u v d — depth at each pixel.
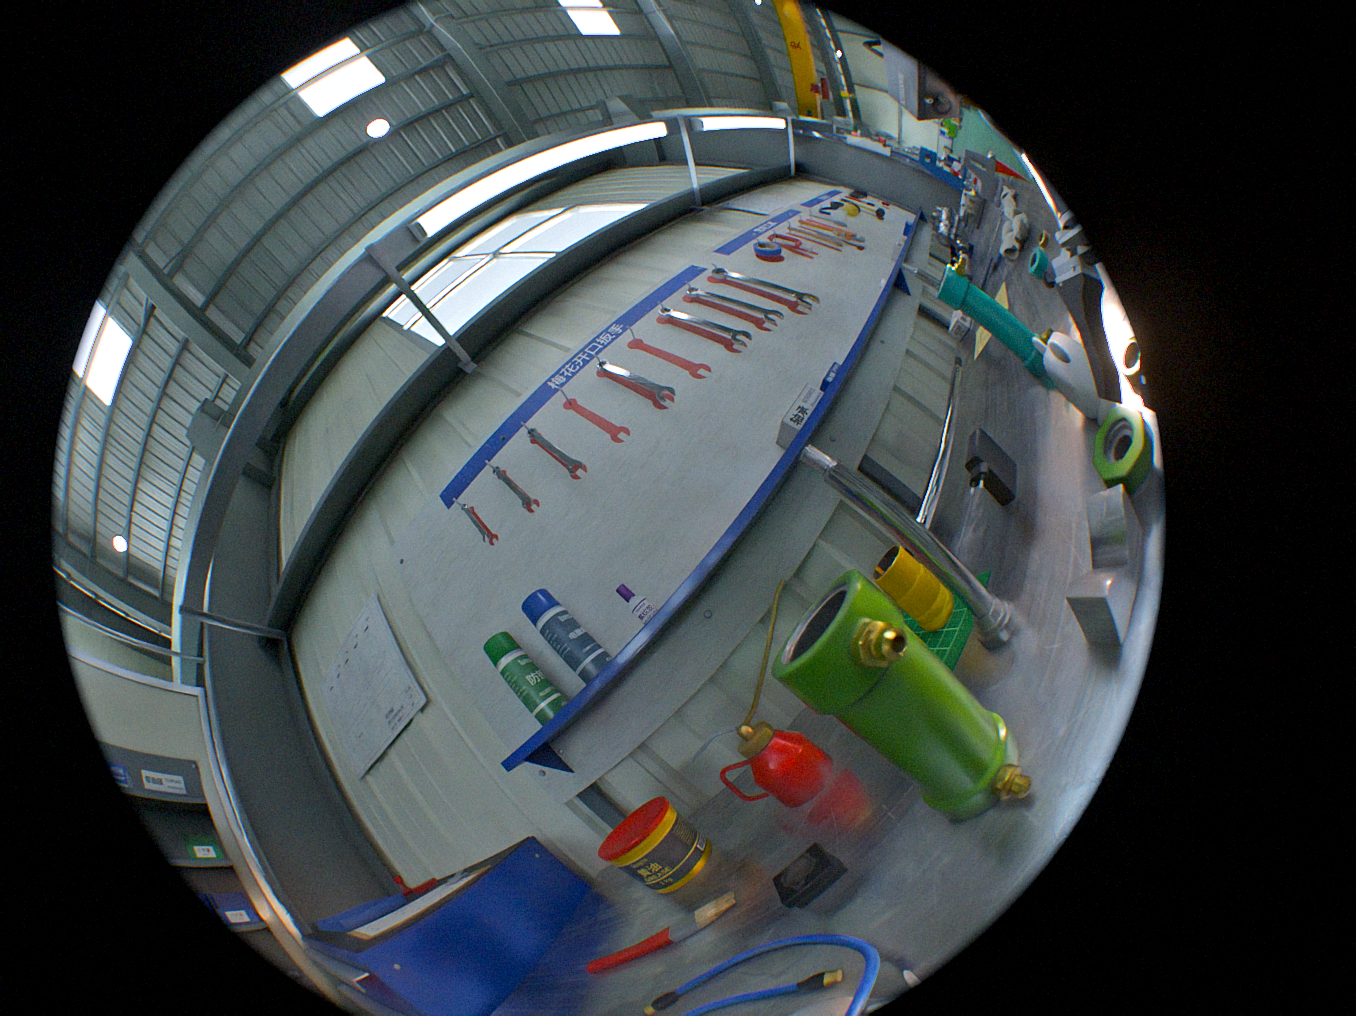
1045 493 0.101
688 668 0.516
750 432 0.632
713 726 0.505
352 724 0.706
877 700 0.099
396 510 0.958
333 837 0.452
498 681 0.603
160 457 1.244
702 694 0.534
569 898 0.325
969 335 0.402
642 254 1.104
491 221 2.198
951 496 0.341
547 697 0.491
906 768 0.085
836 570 0.532
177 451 1.527
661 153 1.847
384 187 1.959
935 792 0.067
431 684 0.696
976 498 0.253
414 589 0.752
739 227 1.059
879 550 0.512
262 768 0.430
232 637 0.693
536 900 0.288
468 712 0.645
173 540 1.762
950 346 0.552
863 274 0.704
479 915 0.201
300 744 0.684
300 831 0.357
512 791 0.547
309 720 0.796
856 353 0.502
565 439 0.764
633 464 0.686
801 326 0.692
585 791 0.487
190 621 0.452
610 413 0.753
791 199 1.104
